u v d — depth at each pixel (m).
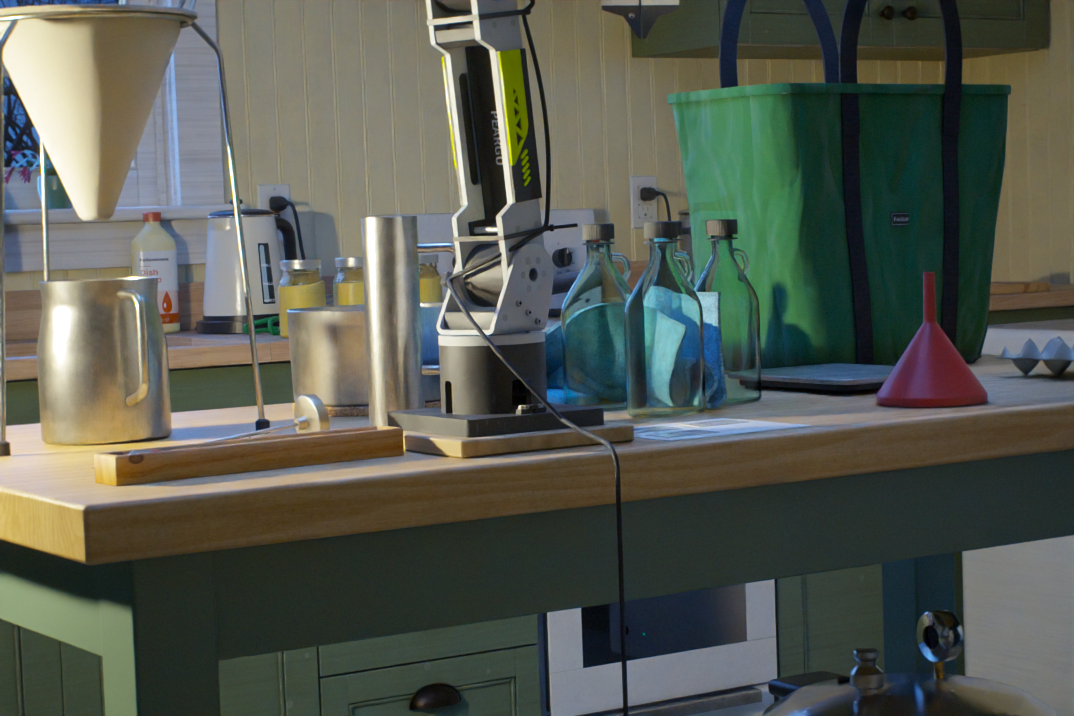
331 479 1.778
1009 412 2.170
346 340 2.358
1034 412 2.187
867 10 4.794
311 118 4.458
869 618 4.497
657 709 4.170
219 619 1.781
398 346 2.115
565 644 4.081
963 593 4.488
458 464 1.856
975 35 4.963
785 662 4.374
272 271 4.103
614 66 4.845
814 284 2.668
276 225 4.195
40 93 2.121
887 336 2.731
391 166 4.560
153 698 1.742
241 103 4.374
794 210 2.647
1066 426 2.211
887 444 2.086
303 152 4.451
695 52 4.780
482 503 1.850
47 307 2.158
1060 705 4.282
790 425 2.085
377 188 4.545
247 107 4.381
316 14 4.453
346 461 1.911
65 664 3.574
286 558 1.810
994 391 2.394
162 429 2.177
